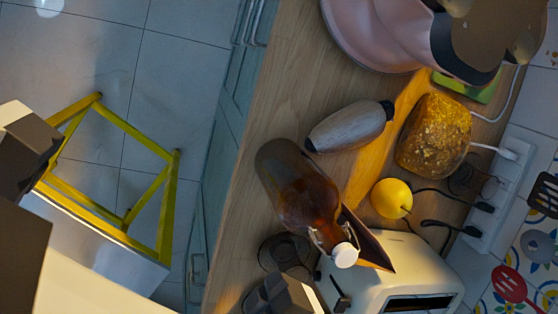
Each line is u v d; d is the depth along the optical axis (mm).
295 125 566
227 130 879
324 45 528
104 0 1093
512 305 596
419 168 598
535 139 623
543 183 536
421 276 543
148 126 1312
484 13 304
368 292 514
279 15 493
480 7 300
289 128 565
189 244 1373
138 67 1219
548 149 590
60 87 1159
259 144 562
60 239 566
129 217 1290
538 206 537
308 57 529
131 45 1182
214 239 807
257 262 651
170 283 1613
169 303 1658
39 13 1038
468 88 625
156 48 1212
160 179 1268
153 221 1468
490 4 302
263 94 532
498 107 676
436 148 568
